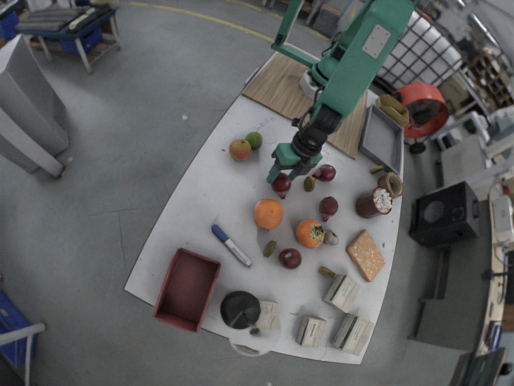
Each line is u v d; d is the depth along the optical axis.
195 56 1.637
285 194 0.559
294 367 1.083
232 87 1.615
